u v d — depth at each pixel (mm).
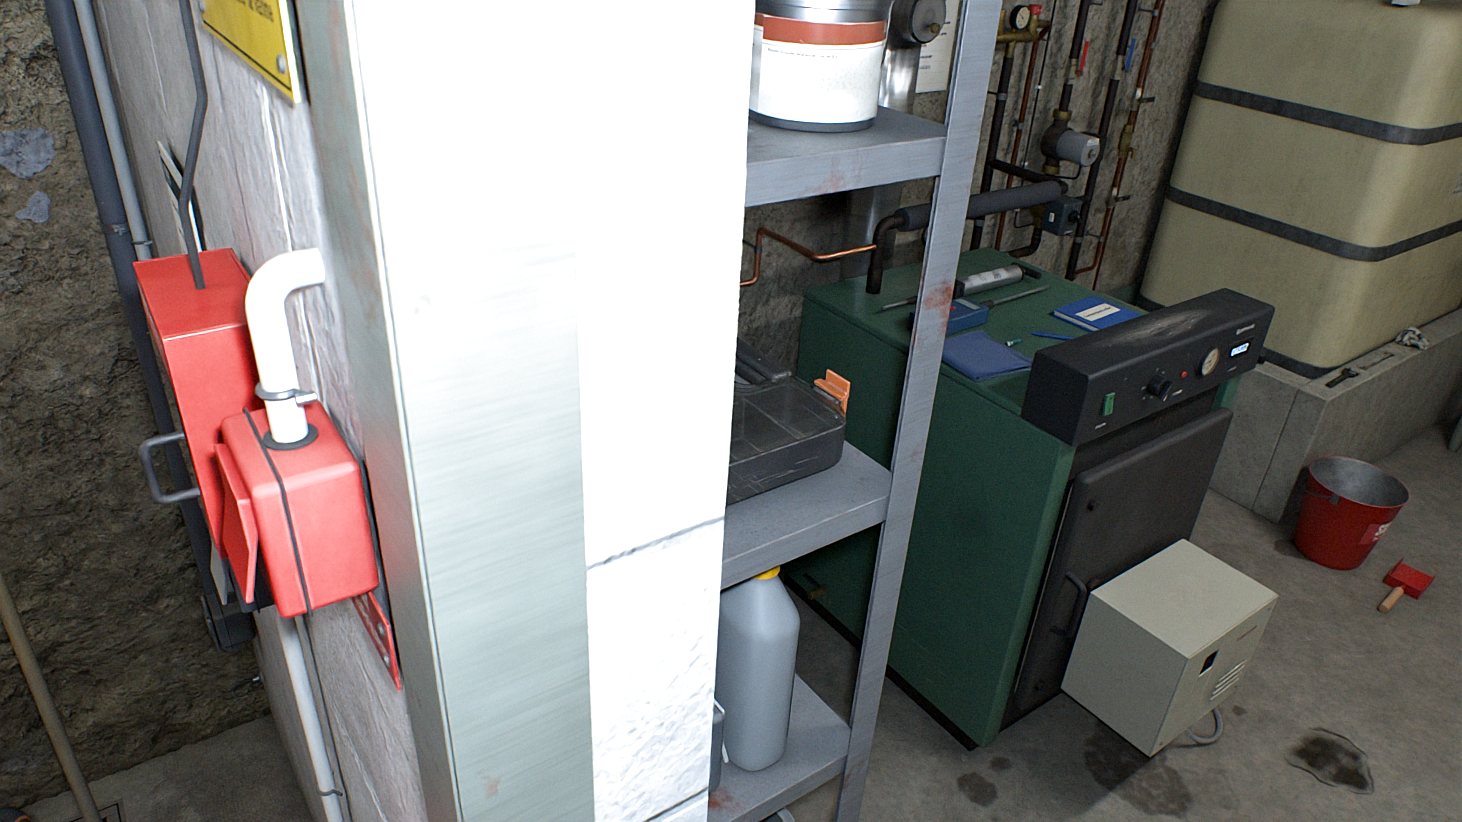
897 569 909
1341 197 2760
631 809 529
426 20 287
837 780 2025
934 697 2133
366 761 768
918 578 2077
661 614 472
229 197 603
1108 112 2811
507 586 403
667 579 463
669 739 521
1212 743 2161
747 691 939
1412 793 2055
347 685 740
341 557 448
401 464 355
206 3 463
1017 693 1989
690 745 535
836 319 2090
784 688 949
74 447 1634
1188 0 2926
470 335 342
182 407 523
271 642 1451
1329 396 2742
